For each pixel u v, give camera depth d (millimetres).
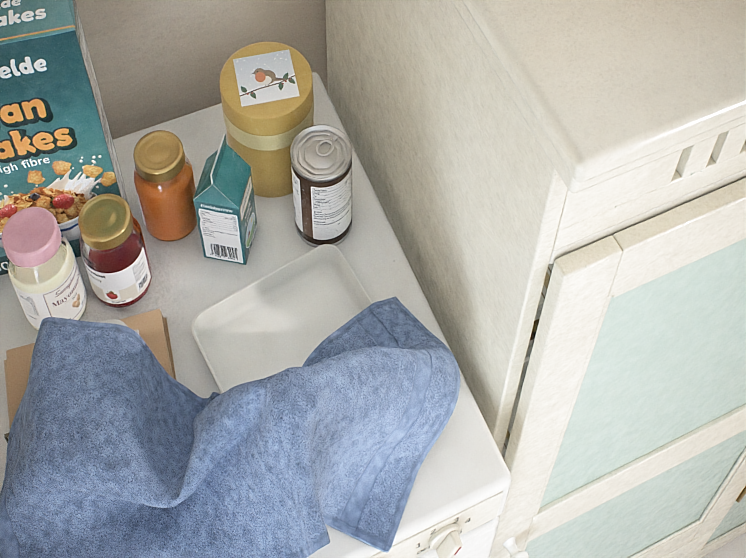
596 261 826
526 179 789
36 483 868
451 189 967
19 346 1041
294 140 1063
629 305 937
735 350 1170
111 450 868
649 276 893
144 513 911
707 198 867
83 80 929
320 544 806
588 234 829
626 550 1633
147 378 941
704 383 1204
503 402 999
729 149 838
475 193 907
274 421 817
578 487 1268
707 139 809
